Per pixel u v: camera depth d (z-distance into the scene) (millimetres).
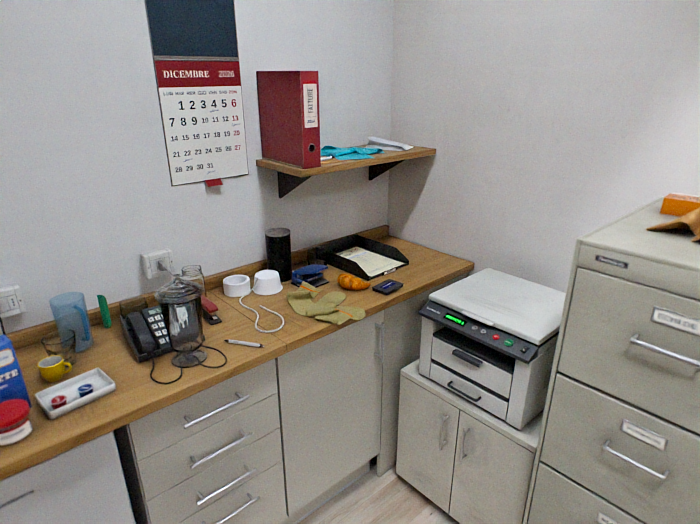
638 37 1450
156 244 1679
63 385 1259
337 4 1900
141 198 1600
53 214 1438
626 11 1456
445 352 1693
